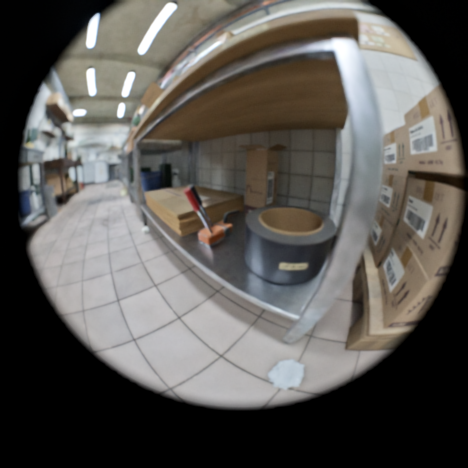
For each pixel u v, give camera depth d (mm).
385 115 384
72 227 519
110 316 152
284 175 863
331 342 147
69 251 290
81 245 411
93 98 1589
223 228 543
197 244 489
